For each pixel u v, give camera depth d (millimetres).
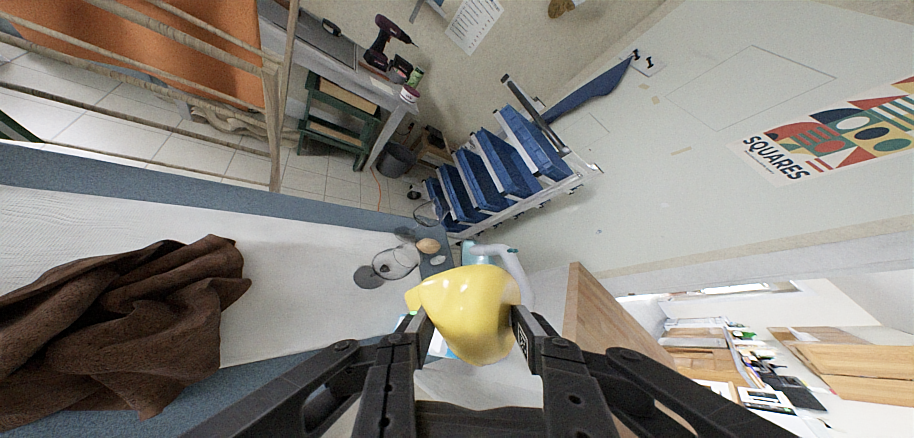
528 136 957
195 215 255
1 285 163
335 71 979
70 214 200
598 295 803
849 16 762
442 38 1218
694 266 936
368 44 1199
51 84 859
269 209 312
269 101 279
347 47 1066
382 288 347
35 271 175
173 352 170
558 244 1434
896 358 2103
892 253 637
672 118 1089
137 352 156
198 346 188
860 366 2232
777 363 3283
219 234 258
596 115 1381
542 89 1606
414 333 86
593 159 1351
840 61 761
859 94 724
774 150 836
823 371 2381
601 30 1287
